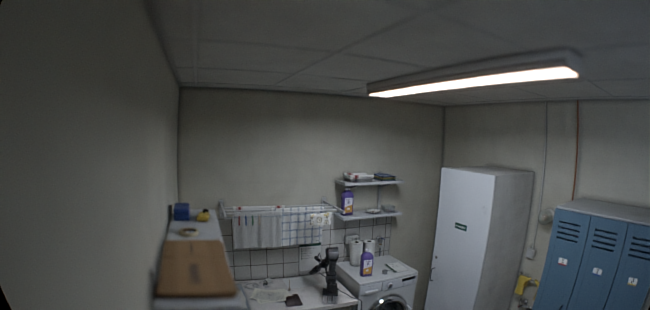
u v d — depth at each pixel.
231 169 2.644
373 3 0.786
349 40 1.161
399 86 1.872
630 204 1.426
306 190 2.907
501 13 0.726
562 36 0.776
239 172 2.671
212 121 2.563
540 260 2.179
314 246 2.955
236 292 0.874
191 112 2.490
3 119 0.148
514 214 2.255
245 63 1.609
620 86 1.195
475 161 3.028
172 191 1.966
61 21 0.240
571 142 1.994
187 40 1.117
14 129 0.169
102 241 0.430
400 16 0.868
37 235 0.202
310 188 2.921
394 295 2.641
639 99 1.357
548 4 0.592
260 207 2.607
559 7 0.588
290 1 0.790
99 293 0.362
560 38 0.798
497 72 1.193
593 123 1.789
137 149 0.805
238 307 0.824
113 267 0.471
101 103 0.450
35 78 0.203
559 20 0.665
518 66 1.087
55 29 0.229
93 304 0.323
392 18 0.891
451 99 2.816
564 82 1.421
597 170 1.748
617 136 1.576
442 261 2.570
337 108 2.982
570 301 1.418
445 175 2.616
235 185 2.662
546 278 1.653
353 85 2.333
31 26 0.173
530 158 2.394
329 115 2.955
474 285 2.185
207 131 2.551
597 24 0.599
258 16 0.904
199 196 2.546
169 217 1.673
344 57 1.448
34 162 0.211
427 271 3.531
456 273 2.393
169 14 0.821
